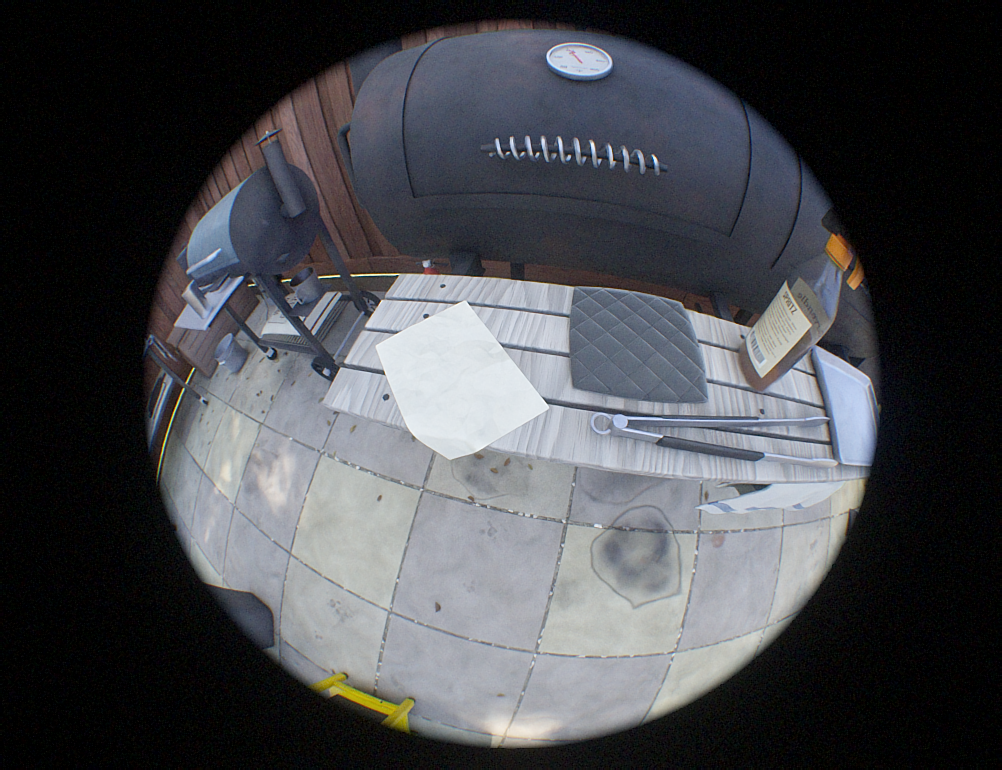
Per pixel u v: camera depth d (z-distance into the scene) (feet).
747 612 2.057
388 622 2.514
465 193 1.156
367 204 1.252
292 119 2.306
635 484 3.400
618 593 2.667
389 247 5.366
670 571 2.721
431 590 2.794
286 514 3.221
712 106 0.523
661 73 0.509
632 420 0.907
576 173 0.968
